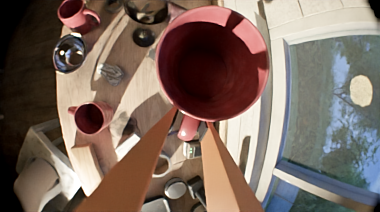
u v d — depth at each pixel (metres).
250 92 0.082
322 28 0.130
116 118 0.300
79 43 0.194
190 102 0.106
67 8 0.119
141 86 0.329
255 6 0.257
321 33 0.147
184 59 0.147
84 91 0.240
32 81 0.431
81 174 0.223
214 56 0.147
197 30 0.084
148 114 0.352
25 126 0.399
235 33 0.077
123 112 0.309
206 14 0.060
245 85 0.095
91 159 0.243
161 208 0.408
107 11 0.224
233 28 0.072
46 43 0.456
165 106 0.379
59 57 0.164
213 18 0.066
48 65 0.530
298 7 0.154
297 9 0.158
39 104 0.518
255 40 0.066
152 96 0.352
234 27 0.070
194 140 0.438
